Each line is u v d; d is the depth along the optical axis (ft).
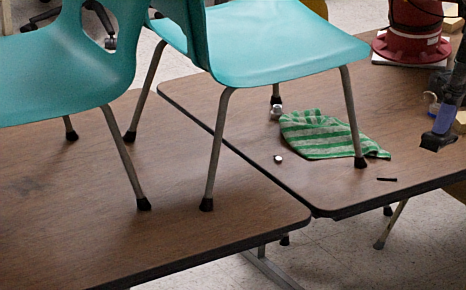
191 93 10.738
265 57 8.916
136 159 9.834
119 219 9.146
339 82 10.969
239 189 9.517
